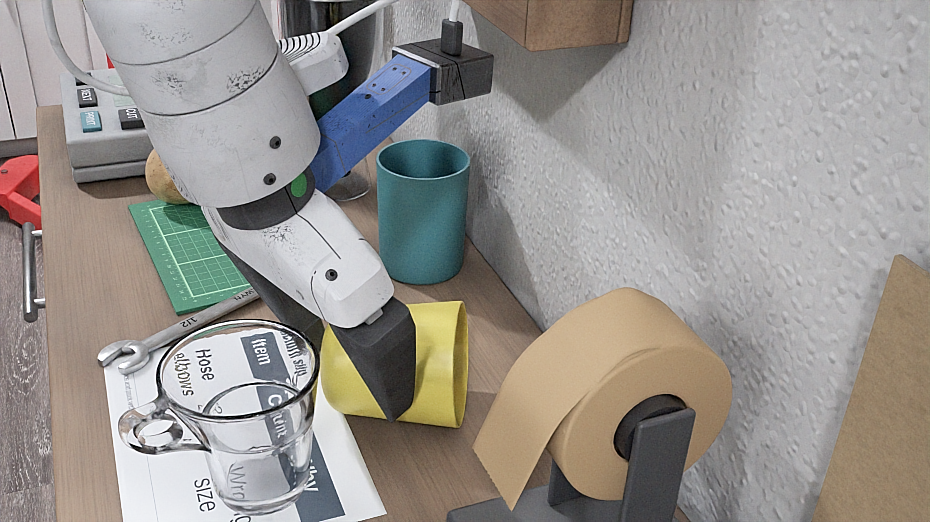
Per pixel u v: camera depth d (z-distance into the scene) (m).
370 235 0.812
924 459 0.357
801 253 0.425
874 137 0.374
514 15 0.518
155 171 0.804
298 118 0.441
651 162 0.528
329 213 0.470
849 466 0.397
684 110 0.491
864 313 0.394
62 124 0.978
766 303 0.454
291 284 0.478
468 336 0.693
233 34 0.398
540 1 0.494
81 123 0.872
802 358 0.436
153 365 0.648
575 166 0.614
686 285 0.516
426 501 0.552
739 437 0.493
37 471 1.721
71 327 0.681
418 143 0.756
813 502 0.445
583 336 0.430
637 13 0.517
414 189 0.701
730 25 0.445
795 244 0.427
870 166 0.378
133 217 0.814
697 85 0.477
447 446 0.593
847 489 0.401
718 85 0.461
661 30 0.498
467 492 0.560
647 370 0.414
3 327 2.086
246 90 0.414
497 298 0.737
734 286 0.475
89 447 0.578
